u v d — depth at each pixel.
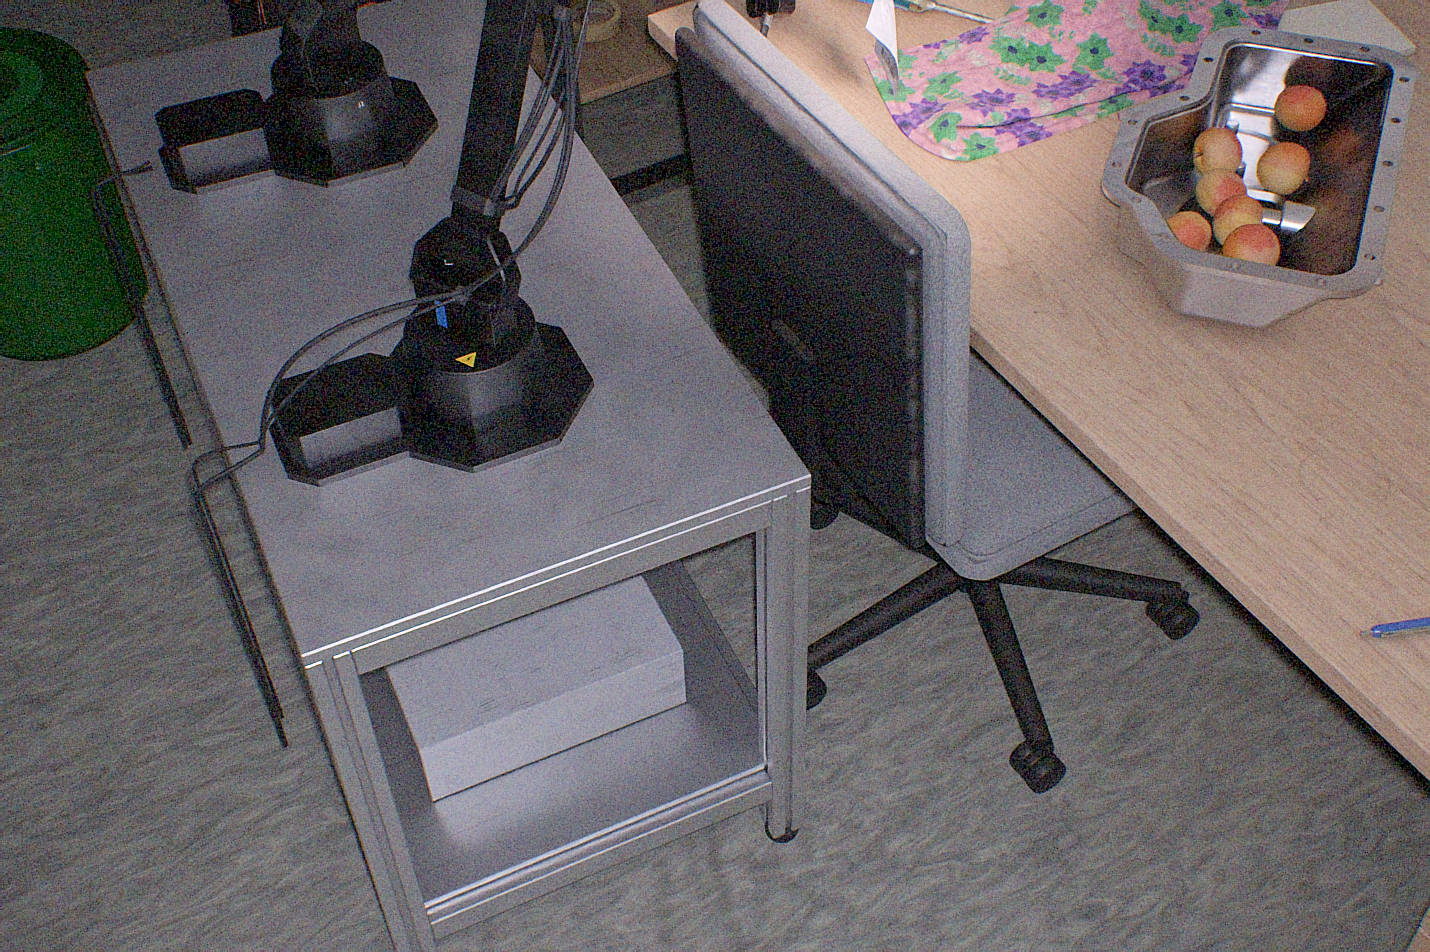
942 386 1.511
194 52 2.054
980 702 2.133
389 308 1.483
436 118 1.939
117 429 2.503
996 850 1.988
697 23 1.640
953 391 1.511
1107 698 2.134
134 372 2.588
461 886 1.802
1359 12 1.836
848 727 2.110
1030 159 1.689
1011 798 2.036
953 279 1.408
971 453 1.786
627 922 1.933
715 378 1.644
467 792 1.882
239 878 1.985
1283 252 1.555
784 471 1.556
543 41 2.801
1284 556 1.326
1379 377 1.462
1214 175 1.582
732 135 1.603
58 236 2.462
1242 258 1.508
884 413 1.581
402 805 1.873
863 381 1.591
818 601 2.250
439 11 2.111
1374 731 2.094
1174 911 1.931
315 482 1.551
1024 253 1.588
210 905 1.962
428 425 1.594
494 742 1.849
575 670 1.869
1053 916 1.929
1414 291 1.538
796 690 1.786
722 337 2.618
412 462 1.573
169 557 2.329
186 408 2.531
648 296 1.731
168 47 3.204
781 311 1.701
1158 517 1.377
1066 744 2.087
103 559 2.329
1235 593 1.325
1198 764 2.065
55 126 2.356
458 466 1.562
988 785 2.049
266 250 1.793
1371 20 1.825
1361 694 1.239
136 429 2.502
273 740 2.116
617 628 1.909
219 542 1.670
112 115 1.966
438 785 1.858
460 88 1.995
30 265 2.468
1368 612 1.287
